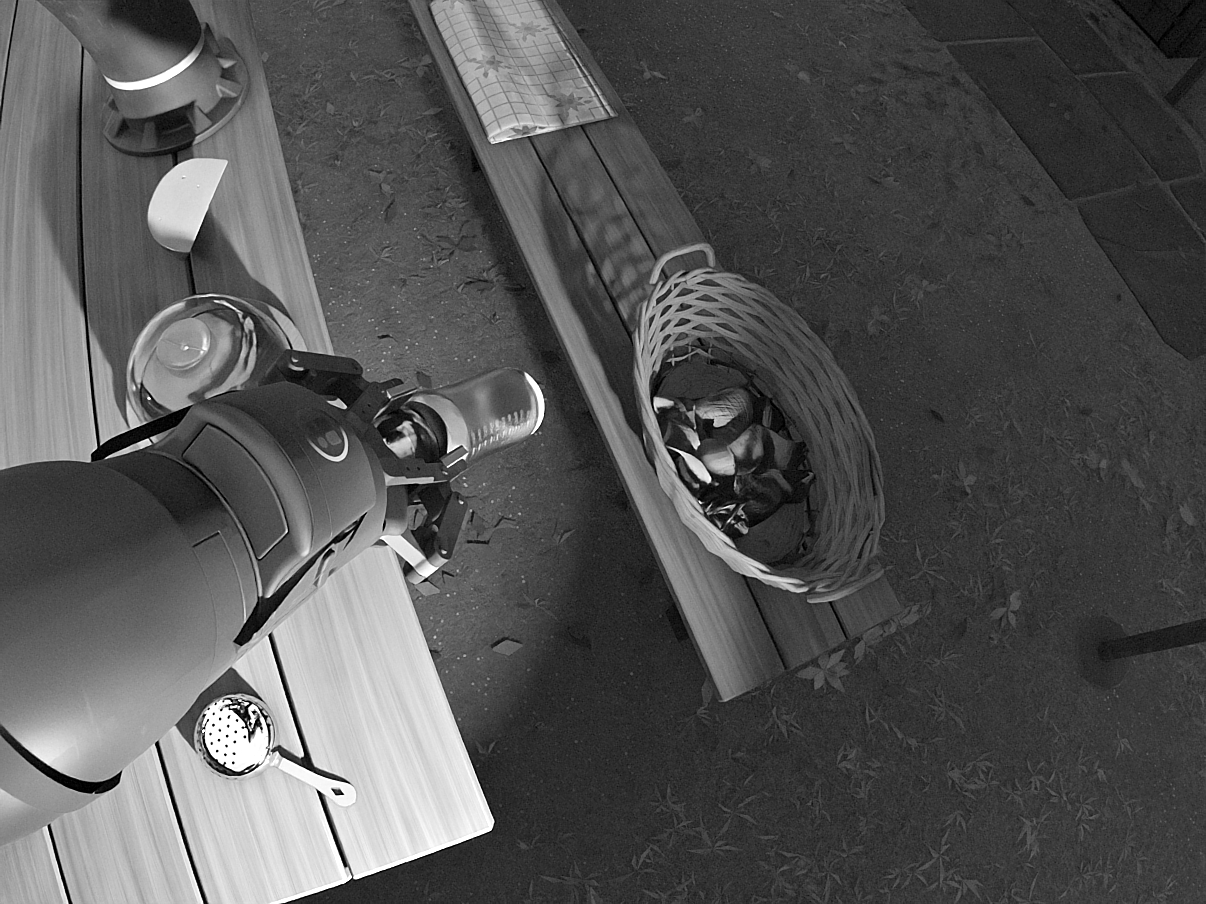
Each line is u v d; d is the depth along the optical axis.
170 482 0.203
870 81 2.019
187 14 0.700
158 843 0.521
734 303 0.973
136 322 0.696
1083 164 2.008
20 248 0.719
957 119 2.002
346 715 0.581
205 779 0.547
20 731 0.130
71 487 0.169
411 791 0.564
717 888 1.199
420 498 0.399
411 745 0.578
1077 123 2.090
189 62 0.734
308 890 0.524
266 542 0.216
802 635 0.942
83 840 0.512
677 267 1.139
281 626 0.602
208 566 0.197
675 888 1.193
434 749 0.578
